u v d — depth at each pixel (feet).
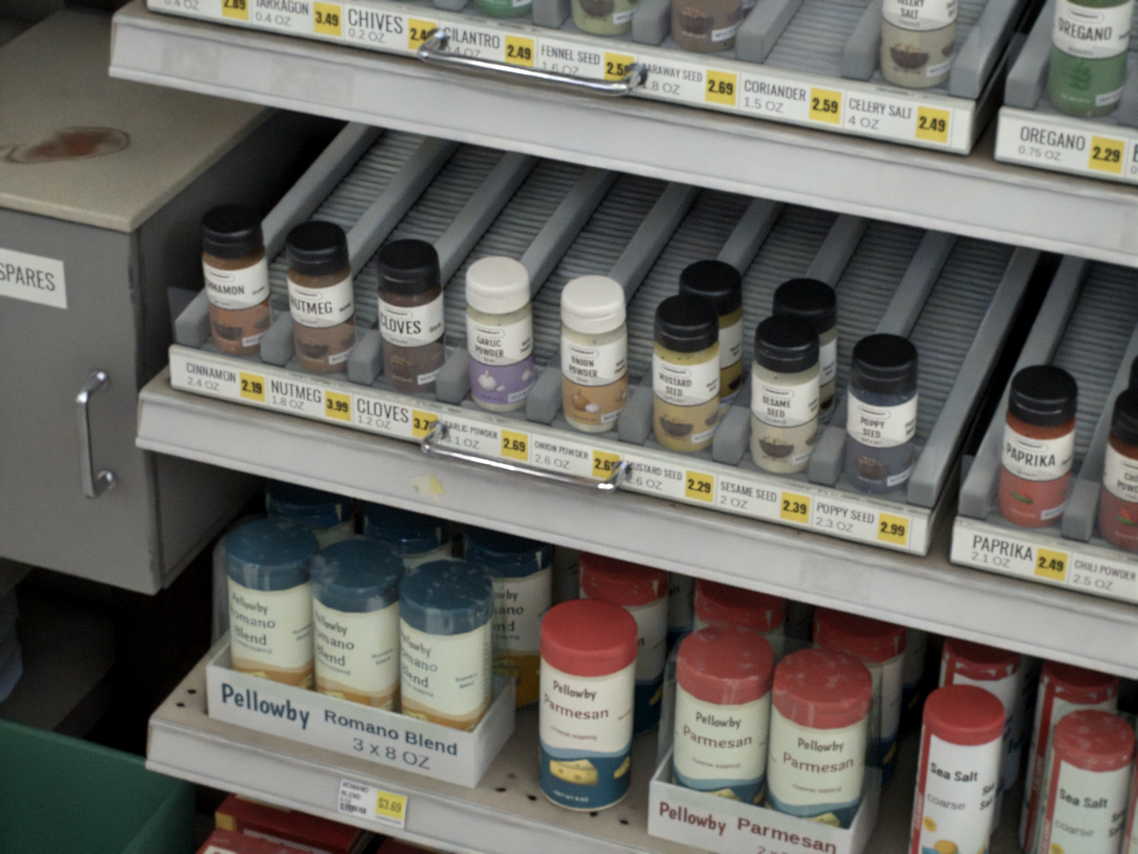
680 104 5.689
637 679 6.863
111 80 7.115
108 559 6.988
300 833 7.106
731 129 5.602
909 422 5.892
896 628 6.554
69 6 7.555
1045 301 6.469
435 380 6.284
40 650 8.855
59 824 7.792
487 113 5.794
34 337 6.719
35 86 7.070
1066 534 5.855
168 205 6.604
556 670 6.506
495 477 6.263
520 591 6.859
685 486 6.119
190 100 7.015
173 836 7.449
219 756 6.939
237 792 6.934
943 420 6.098
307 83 5.926
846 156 5.540
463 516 6.314
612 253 6.801
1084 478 5.918
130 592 8.578
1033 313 6.728
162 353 6.738
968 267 6.725
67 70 7.166
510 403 6.251
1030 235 5.442
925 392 6.298
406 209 6.960
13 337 6.745
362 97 5.887
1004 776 6.592
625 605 6.736
